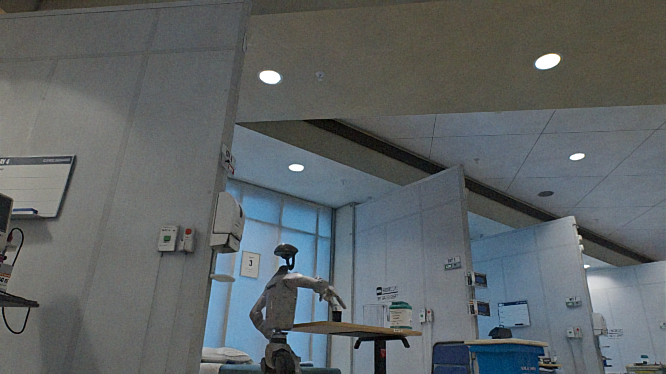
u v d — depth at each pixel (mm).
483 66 3257
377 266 5261
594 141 5314
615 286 8645
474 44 3043
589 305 5542
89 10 2752
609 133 5130
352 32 2973
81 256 2081
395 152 5447
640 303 8233
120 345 1891
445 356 4102
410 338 4557
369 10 2787
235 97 2359
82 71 2556
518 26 2874
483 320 6684
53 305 1999
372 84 3505
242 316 4907
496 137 5299
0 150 2394
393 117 4956
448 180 4716
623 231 8498
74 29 2704
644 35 2913
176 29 2604
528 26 2871
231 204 2039
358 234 5721
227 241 2016
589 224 8176
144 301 1957
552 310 5896
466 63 3232
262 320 2494
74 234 2133
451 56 3166
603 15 2764
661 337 7840
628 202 7103
